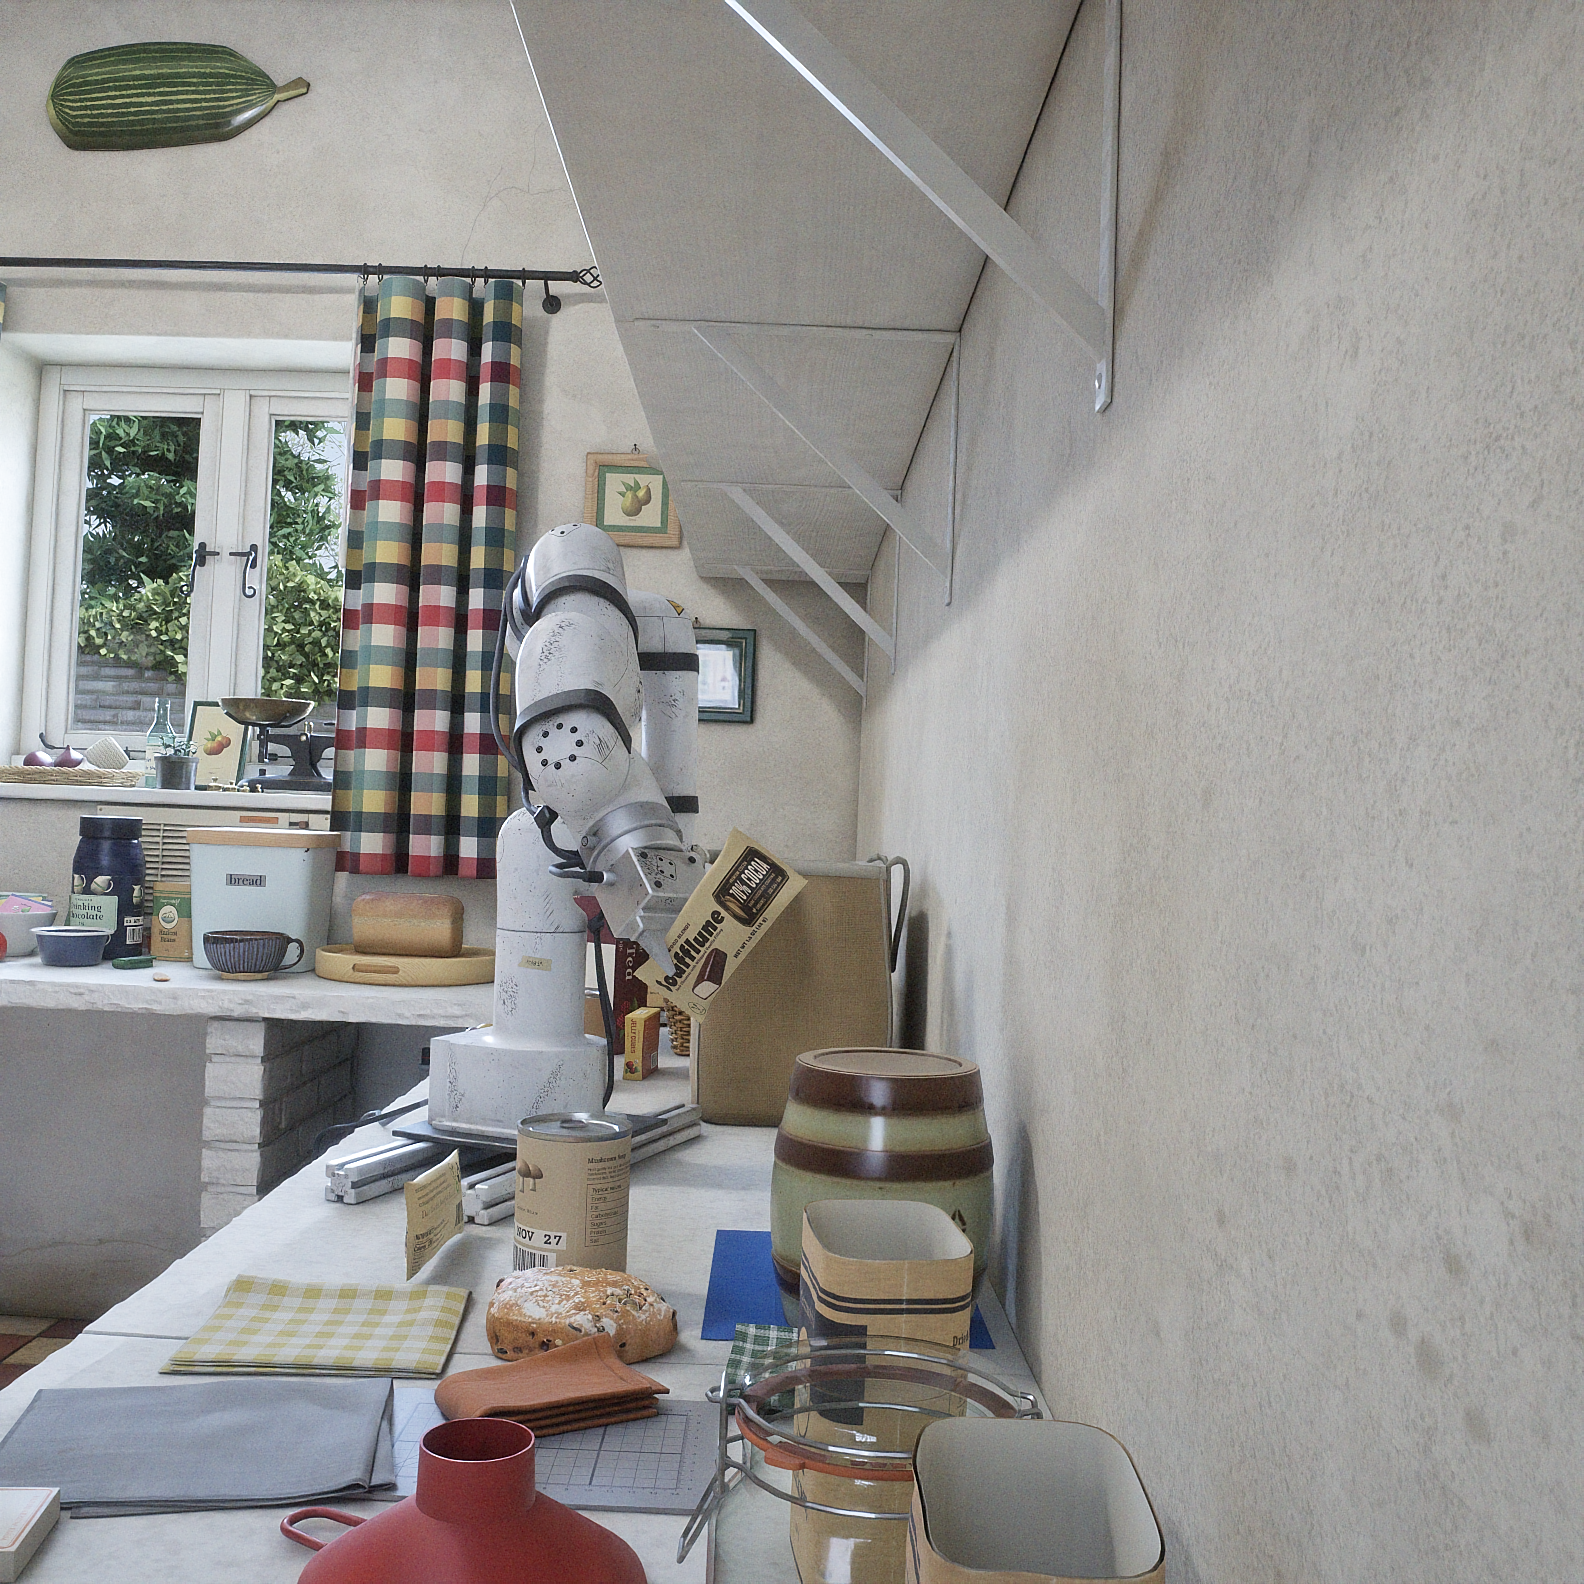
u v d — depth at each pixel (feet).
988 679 4.020
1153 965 2.151
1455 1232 1.164
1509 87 1.137
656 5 3.034
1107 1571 1.382
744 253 4.395
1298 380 1.618
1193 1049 1.928
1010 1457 1.424
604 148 3.719
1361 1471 1.319
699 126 3.580
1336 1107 1.429
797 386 5.743
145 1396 2.570
